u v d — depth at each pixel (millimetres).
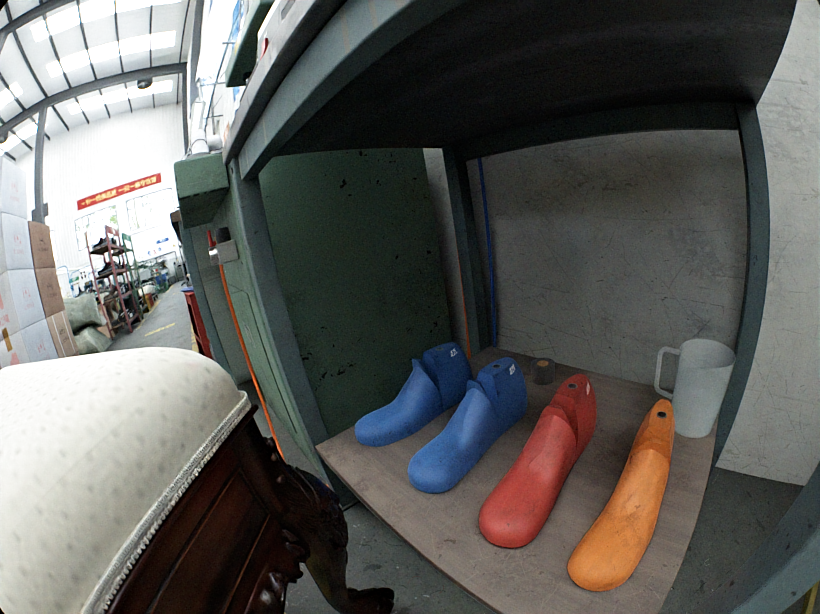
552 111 458
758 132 227
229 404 212
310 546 254
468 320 864
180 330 2642
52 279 1101
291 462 809
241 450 216
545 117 499
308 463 802
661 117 357
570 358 739
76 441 85
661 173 446
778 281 311
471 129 572
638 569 221
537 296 764
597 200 569
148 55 6261
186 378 179
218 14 1040
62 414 89
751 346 334
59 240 8105
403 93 335
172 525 122
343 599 303
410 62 250
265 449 248
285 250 611
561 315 726
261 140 307
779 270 305
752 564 57
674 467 340
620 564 217
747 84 171
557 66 267
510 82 324
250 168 372
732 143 311
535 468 378
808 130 161
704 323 458
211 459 174
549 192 647
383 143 594
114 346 2557
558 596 229
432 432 570
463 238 784
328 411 720
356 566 482
